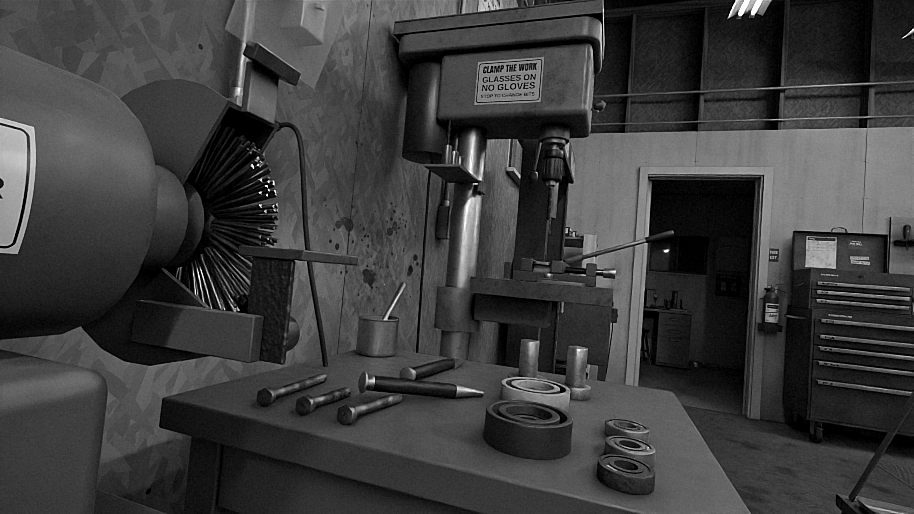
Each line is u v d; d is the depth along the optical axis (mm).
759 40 3966
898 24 3649
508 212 2492
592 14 973
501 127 1059
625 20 4320
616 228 4127
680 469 360
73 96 195
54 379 170
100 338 291
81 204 186
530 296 877
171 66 571
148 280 281
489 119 1012
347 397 477
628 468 335
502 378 631
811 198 3655
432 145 1068
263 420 389
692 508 296
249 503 414
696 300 6317
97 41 489
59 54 456
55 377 172
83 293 201
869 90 3581
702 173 3913
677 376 5256
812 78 3816
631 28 4327
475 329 1047
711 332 6230
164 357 272
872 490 2427
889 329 3041
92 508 183
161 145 285
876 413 3032
